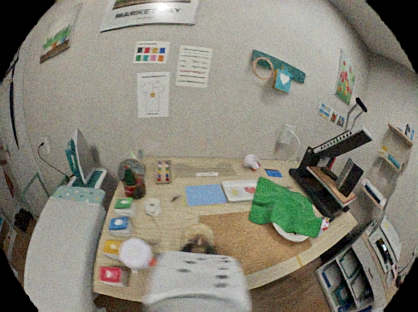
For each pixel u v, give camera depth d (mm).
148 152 699
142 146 673
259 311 671
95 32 271
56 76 297
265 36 454
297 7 313
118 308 506
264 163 836
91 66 372
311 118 770
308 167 634
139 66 456
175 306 54
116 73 441
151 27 359
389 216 442
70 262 205
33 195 590
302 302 665
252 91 622
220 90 596
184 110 620
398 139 380
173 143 703
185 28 397
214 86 581
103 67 401
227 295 73
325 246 365
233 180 651
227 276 111
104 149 625
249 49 494
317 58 524
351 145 440
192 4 317
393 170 469
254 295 810
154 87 527
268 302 737
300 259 334
